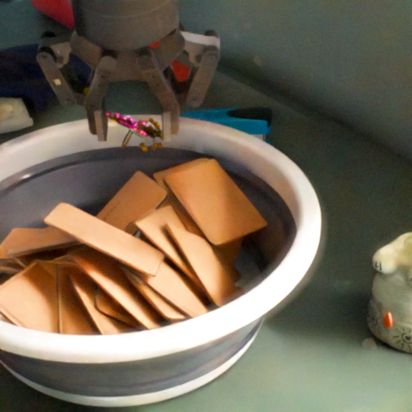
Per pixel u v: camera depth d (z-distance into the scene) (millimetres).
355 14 982
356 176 938
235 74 1181
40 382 636
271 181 758
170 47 584
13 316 627
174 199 768
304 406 647
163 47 583
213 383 672
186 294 647
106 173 833
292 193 712
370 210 878
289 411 643
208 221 743
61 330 621
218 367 652
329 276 786
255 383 671
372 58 986
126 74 605
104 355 546
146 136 654
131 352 547
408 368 676
